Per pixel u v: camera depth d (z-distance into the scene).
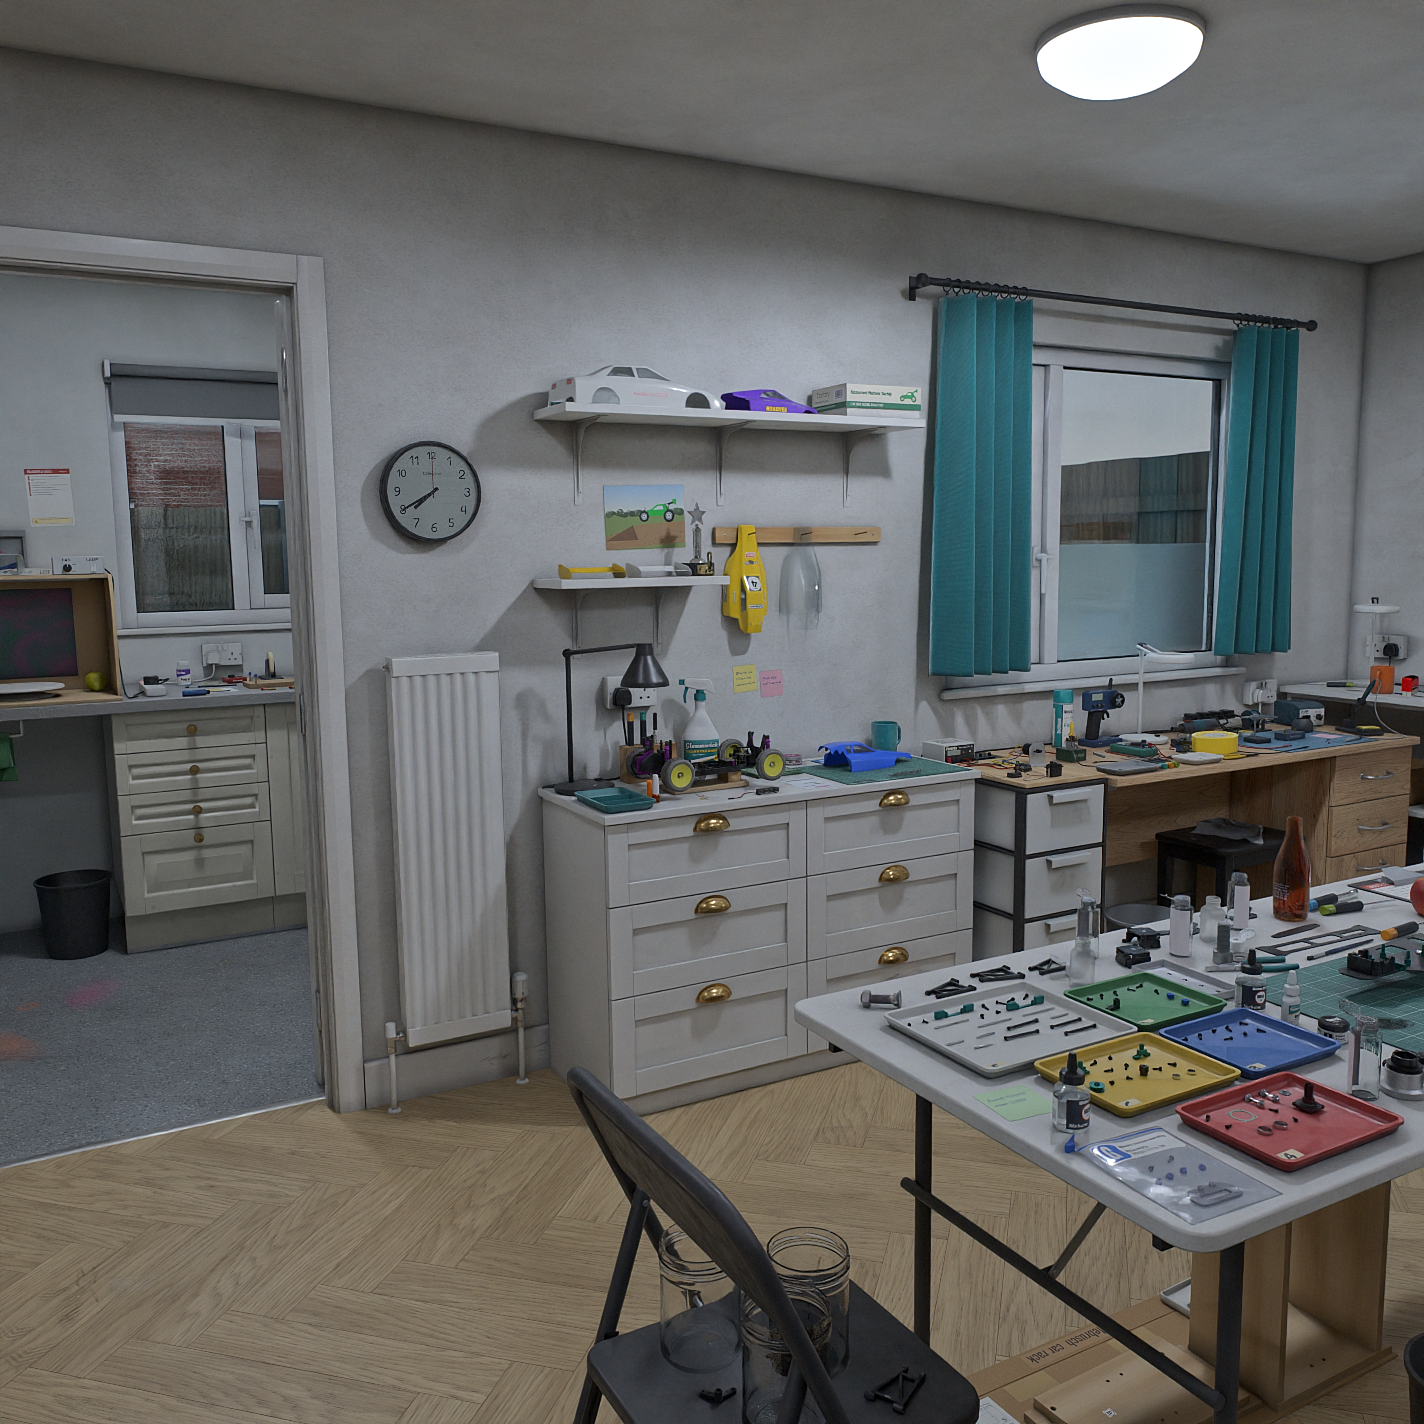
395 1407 2.068
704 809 3.069
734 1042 3.207
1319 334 4.676
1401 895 2.340
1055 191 3.735
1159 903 4.159
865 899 3.366
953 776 3.446
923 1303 1.884
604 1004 3.049
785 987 3.258
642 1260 2.487
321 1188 2.784
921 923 3.460
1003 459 3.808
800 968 3.275
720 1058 3.182
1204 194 3.786
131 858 4.357
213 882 4.504
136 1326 2.294
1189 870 4.631
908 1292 2.369
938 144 3.284
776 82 2.833
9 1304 2.366
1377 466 4.797
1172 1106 1.483
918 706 3.930
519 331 3.178
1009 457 3.794
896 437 3.782
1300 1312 2.259
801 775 3.444
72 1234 2.607
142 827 4.364
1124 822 4.184
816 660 3.724
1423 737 4.680
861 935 3.362
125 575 4.826
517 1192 2.756
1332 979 1.897
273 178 2.859
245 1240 2.577
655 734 3.396
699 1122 3.082
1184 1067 1.583
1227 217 4.058
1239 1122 1.431
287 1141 3.008
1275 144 3.318
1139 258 4.192
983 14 2.483
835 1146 2.950
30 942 4.586
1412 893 2.220
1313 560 4.794
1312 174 3.593
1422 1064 1.587
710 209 3.403
